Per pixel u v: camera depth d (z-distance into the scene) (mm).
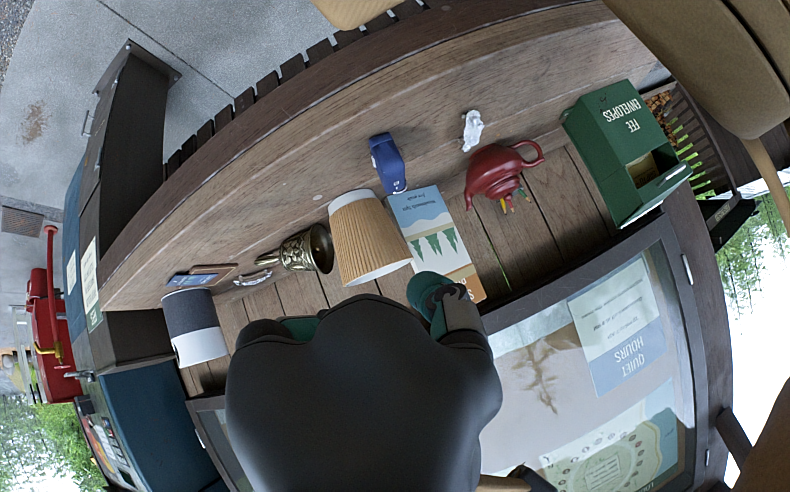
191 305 417
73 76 418
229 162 253
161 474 423
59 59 319
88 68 451
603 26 191
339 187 342
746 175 2129
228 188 246
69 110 500
